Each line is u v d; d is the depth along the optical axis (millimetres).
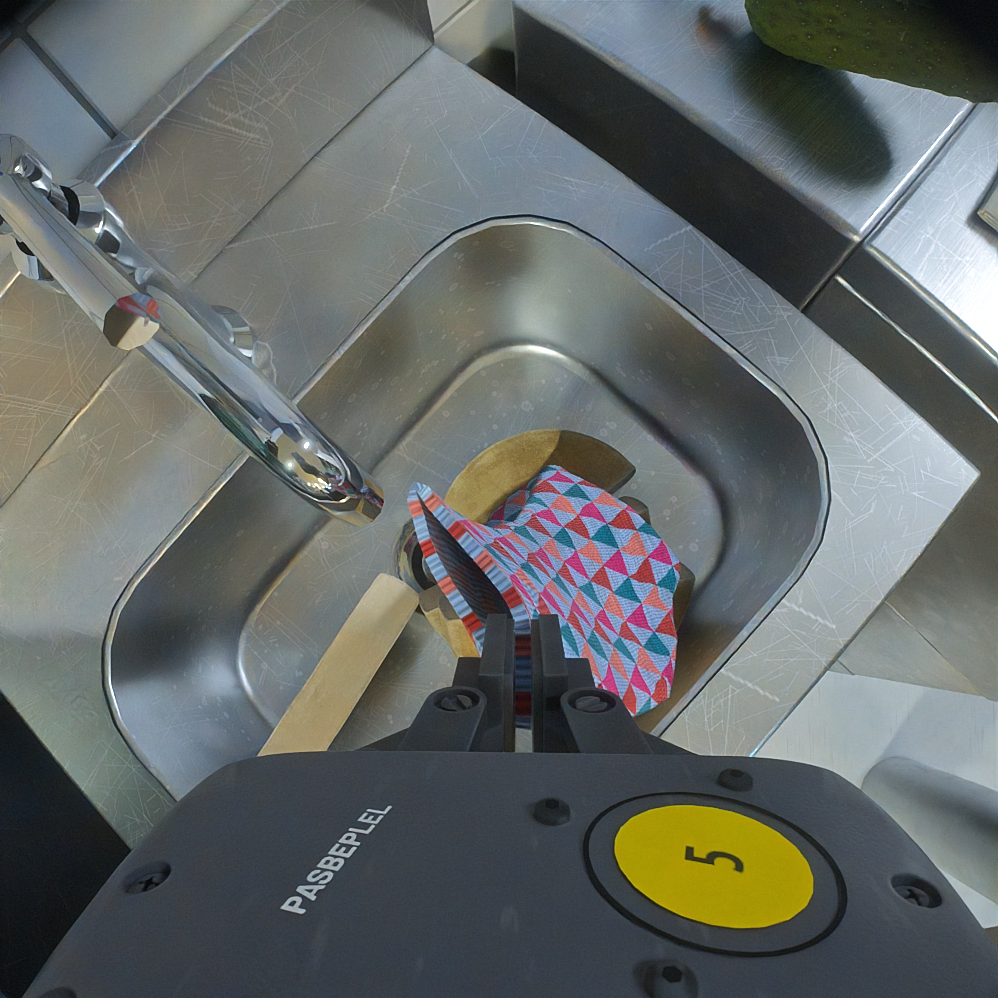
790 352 272
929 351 283
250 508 325
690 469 390
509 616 226
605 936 53
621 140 327
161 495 291
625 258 282
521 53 322
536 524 280
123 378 299
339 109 289
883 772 999
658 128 299
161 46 211
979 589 406
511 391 405
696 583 383
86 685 287
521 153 291
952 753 1026
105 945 54
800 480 285
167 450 293
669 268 280
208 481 290
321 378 292
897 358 304
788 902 57
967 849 734
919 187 263
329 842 68
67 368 274
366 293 291
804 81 273
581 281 318
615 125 320
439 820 72
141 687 308
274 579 406
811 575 263
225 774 86
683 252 280
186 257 285
